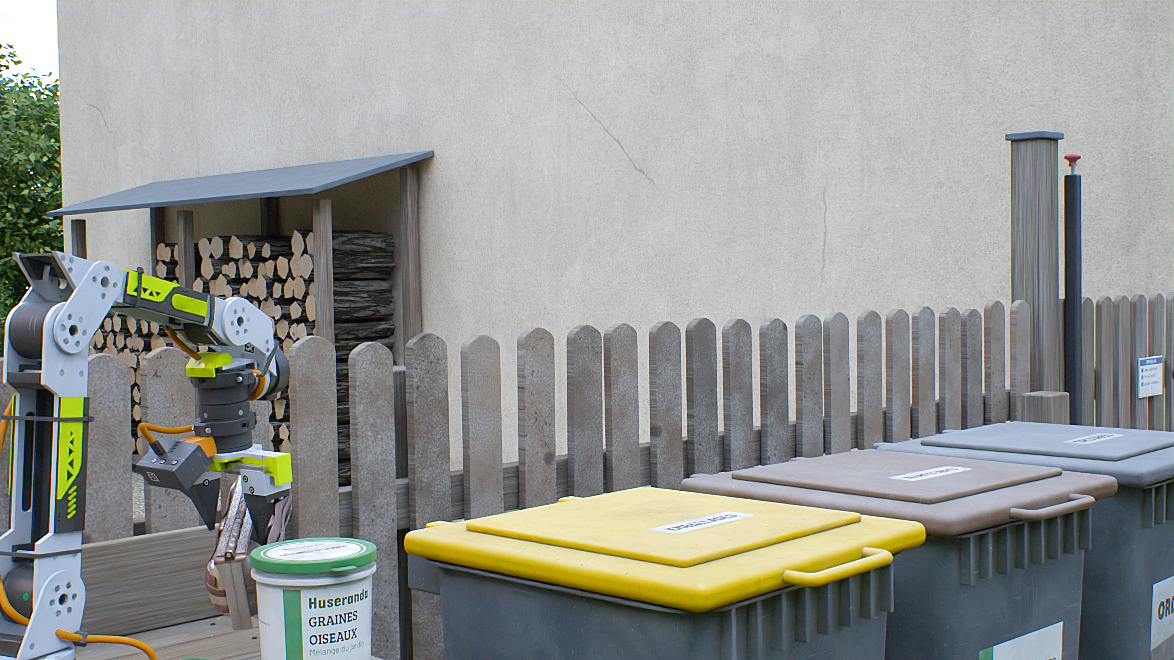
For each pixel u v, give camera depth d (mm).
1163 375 4118
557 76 6769
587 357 2467
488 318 7208
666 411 2616
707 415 2699
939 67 5285
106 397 1843
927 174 5341
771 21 5838
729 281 6057
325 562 1449
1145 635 2414
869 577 1794
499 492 2328
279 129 8529
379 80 7788
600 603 1660
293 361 2049
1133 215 4777
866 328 3071
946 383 3307
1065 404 3443
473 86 7217
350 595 1472
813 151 5714
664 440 2613
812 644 1731
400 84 7654
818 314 5729
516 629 1766
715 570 1595
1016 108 5068
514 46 6981
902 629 2013
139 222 9854
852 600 1763
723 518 1854
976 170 5193
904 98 5399
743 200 5984
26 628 1400
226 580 1546
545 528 1808
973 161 5200
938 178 5308
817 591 1732
